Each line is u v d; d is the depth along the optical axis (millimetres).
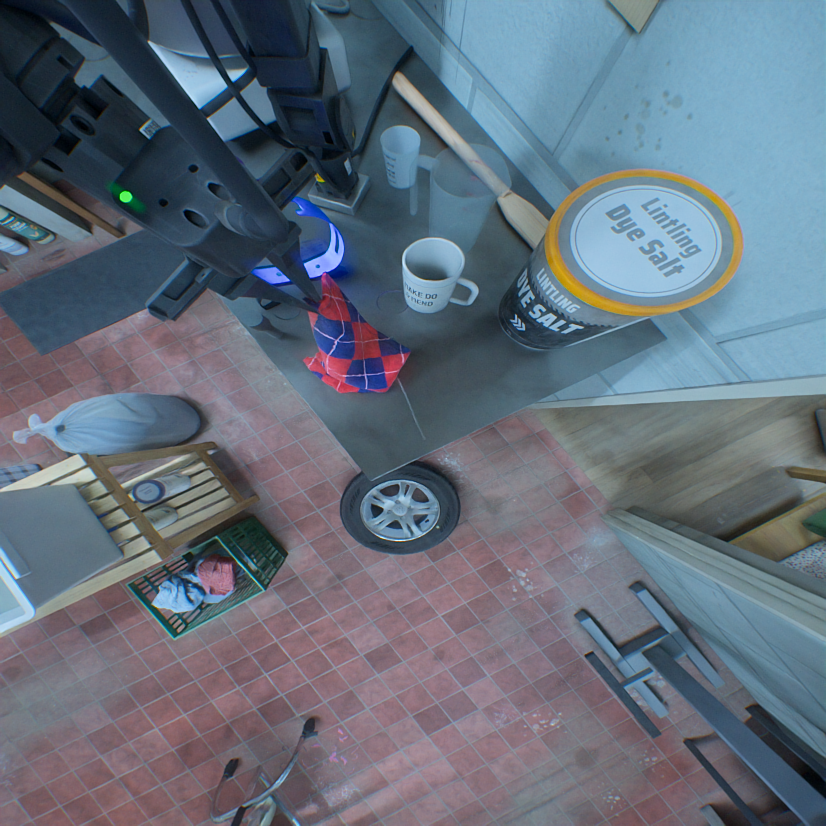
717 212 236
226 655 1190
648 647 1171
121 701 1174
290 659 1195
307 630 1201
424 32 395
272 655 1193
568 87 305
